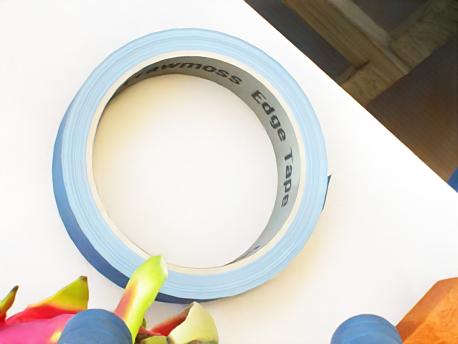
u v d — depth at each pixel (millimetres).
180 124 414
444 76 1307
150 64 388
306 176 398
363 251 426
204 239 409
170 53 391
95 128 378
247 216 415
